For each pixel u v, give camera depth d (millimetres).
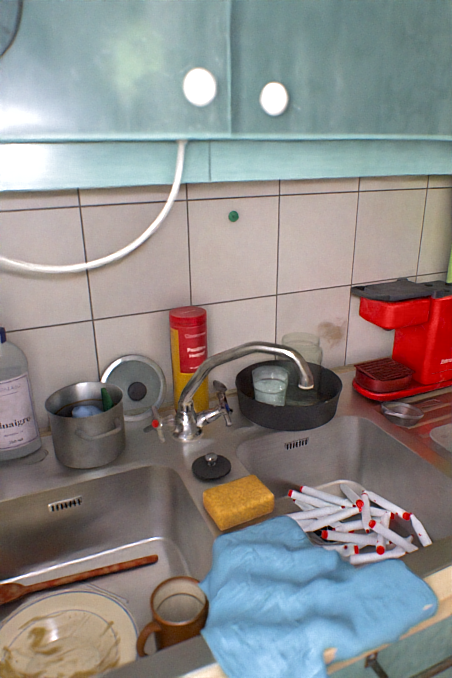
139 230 907
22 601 769
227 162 619
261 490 733
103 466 847
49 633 698
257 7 533
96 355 956
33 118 459
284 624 546
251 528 699
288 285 1075
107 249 896
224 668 509
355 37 589
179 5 476
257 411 950
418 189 1130
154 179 591
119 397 891
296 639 522
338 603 574
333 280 1118
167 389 1042
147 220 907
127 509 858
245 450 922
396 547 847
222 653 521
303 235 1048
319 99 597
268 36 548
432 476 838
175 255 950
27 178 536
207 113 521
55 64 451
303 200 1020
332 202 1049
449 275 1219
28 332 889
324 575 614
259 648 522
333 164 679
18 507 778
